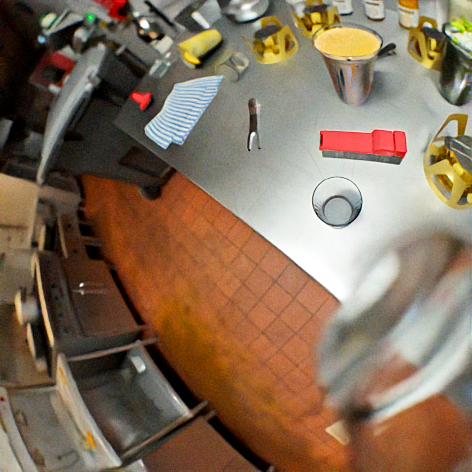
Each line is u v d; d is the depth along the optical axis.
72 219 2.199
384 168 0.224
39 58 3.239
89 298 1.409
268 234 0.302
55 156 0.899
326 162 0.268
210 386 1.297
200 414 1.302
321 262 0.258
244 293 1.276
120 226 2.128
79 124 0.835
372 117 0.234
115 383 1.537
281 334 1.118
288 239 0.285
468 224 0.150
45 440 0.581
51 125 0.875
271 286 1.195
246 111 0.352
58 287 1.261
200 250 1.495
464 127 0.123
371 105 0.234
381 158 0.216
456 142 0.126
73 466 0.547
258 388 1.122
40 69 2.245
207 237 1.478
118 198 2.247
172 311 1.566
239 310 1.277
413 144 0.200
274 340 1.132
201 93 0.421
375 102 0.230
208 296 1.409
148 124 0.485
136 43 1.143
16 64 2.045
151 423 1.265
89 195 2.837
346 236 0.245
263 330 1.177
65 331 1.015
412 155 0.201
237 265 1.328
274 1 0.366
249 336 1.216
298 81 0.303
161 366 1.568
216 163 0.370
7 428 0.336
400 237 0.206
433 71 0.164
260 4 0.324
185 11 0.473
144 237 1.859
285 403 1.014
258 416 1.076
